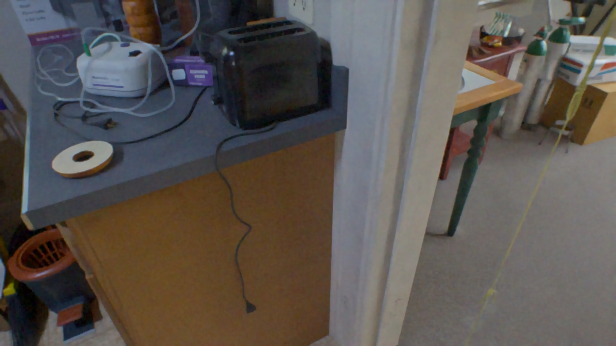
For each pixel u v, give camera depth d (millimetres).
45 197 624
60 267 1329
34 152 729
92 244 719
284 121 801
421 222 975
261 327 1152
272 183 864
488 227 1801
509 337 1369
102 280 774
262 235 938
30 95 935
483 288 1535
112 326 1439
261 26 785
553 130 2274
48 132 790
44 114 853
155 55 914
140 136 768
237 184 816
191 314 964
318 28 854
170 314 926
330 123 814
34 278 1302
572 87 2287
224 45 696
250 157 757
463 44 703
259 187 851
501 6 2517
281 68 730
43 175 672
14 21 1346
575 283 1542
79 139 765
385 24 628
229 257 922
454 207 1663
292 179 888
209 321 1014
